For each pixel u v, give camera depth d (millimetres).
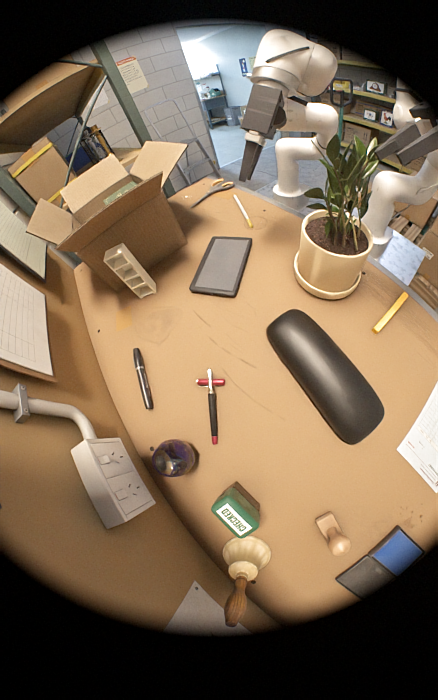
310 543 196
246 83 2553
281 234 466
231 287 419
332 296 349
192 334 410
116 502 167
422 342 277
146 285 490
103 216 295
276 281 413
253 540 217
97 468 187
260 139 227
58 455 181
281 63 127
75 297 538
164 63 1012
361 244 276
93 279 584
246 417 319
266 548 206
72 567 80
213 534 240
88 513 151
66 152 1311
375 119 1408
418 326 291
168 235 478
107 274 456
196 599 122
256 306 400
